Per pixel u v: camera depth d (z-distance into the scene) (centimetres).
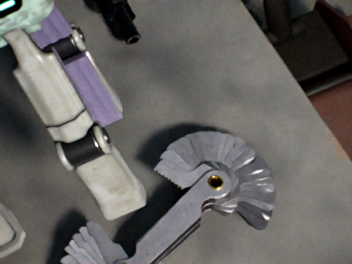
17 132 47.0
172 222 43.5
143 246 43.0
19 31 32.6
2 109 47.5
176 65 48.9
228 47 49.4
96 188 36.7
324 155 46.9
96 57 48.9
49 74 33.7
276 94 48.3
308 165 46.6
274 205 45.2
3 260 44.2
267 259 44.5
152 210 45.4
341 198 45.9
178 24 49.9
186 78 48.5
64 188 45.8
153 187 45.9
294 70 134.6
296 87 48.5
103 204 37.5
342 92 128.3
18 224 43.8
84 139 35.1
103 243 43.1
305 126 47.6
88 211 45.3
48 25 38.1
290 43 136.5
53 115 34.5
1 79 48.2
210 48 49.3
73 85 34.4
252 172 45.6
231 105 47.9
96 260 42.8
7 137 46.9
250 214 45.1
